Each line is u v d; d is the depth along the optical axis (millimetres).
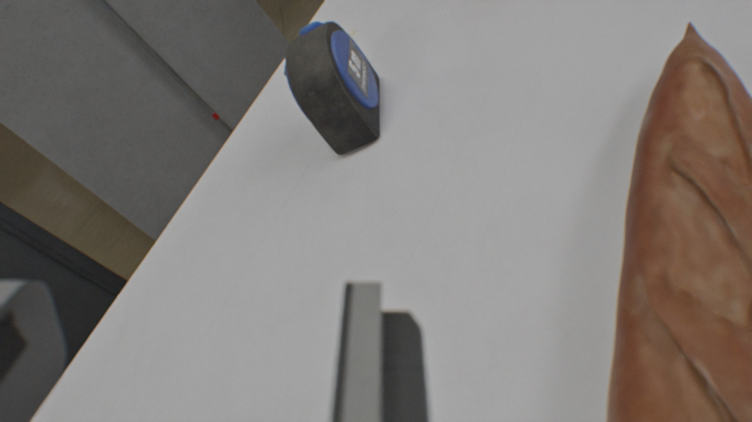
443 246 300
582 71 326
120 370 379
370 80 400
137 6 1755
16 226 1469
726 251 191
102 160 1721
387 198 346
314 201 382
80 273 1538
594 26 344
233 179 456
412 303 287
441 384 252
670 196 211
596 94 309
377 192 354
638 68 305
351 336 95
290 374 300
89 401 376
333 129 377
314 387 287
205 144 1949
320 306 320
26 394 107
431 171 340
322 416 274
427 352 265
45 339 113
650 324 189
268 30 2085
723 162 210
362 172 375
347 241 341
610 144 284
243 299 358
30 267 1489
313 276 338
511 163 311
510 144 320
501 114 339
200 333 360
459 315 269
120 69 1735
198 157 1935
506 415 229
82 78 1664
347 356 91
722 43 286
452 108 367
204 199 461
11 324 102
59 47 1616
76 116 1661
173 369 352
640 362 184
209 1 1916
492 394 237
